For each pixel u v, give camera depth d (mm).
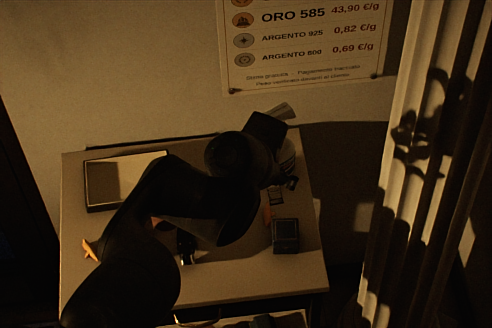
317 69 1866
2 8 1644
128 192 1915
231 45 1774
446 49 1422
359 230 2480
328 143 2118
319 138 2097
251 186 1327
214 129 2019
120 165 1957
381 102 2012
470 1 1310
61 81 1825
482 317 2437
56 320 2621
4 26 1682
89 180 1936
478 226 2377
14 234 2327
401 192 1765
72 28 1706
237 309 1850
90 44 1747
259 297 1781
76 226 1875
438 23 1376
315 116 2025
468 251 2497
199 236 1344
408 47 1514
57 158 2038
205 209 1314
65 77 1817
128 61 1800
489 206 2265
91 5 1663
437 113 1540
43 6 1651
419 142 1631
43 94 1852
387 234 1947
